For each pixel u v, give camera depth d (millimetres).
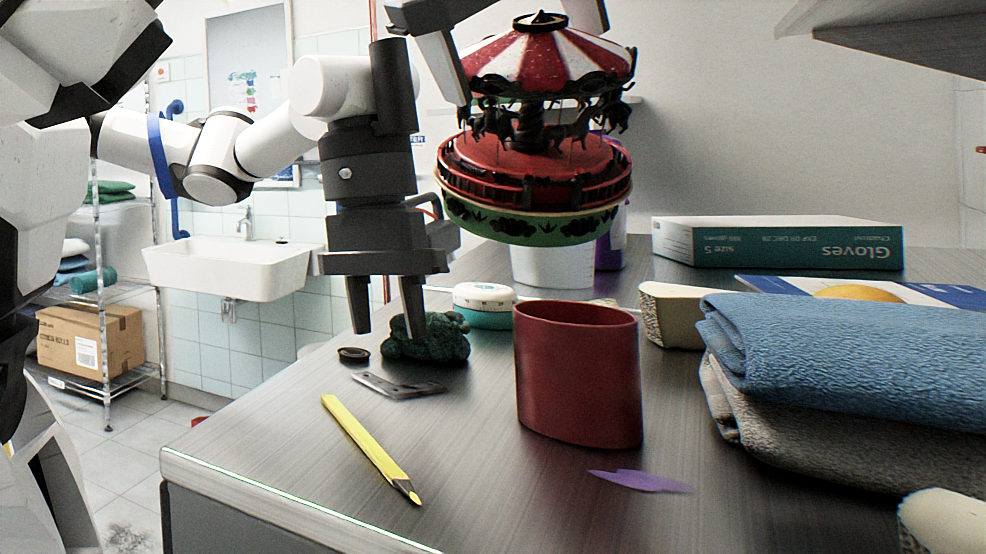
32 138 733
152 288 3086
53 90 468
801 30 1148
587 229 419
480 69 422
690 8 1718
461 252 2133
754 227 989
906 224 1479
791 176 1602
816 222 988
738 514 410
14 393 868
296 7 2504
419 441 527
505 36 428
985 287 829
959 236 1424
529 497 442
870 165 1512
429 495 451
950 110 1429
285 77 2398
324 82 646
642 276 986
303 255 2329
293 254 2294
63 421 2851
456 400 599
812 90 1571
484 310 787
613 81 385
